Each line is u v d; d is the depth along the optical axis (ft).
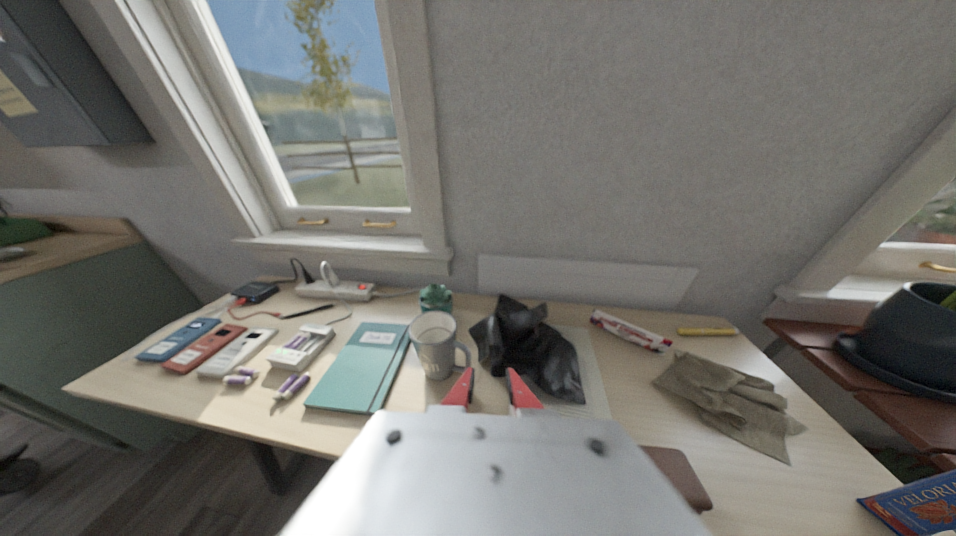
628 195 1.577
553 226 1.794
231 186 2.152
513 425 0.308
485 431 0.298
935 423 1.128
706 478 1.009
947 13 0.971
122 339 2.747
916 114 1.139
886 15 1.001
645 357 1.539
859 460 1.043
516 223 1.837
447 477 0.235
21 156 2.464
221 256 2.758
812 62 1.111
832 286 1.602
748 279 1.737
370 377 1.434
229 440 3.411
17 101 1.718
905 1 0.974
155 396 1.421
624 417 1.229
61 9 1.583
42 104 1.694
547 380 1.382
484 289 2.201
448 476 0.236
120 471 3.133
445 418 0.325
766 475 1.010
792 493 0.959
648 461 0.247
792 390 1.321
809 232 1.497
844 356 1.433
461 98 1.452
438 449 0.271
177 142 2.011
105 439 2.741
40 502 2.888
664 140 1.378
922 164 1.193
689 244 1.678
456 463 0.251
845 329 1.641
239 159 2.159
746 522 0.895
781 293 1.684
